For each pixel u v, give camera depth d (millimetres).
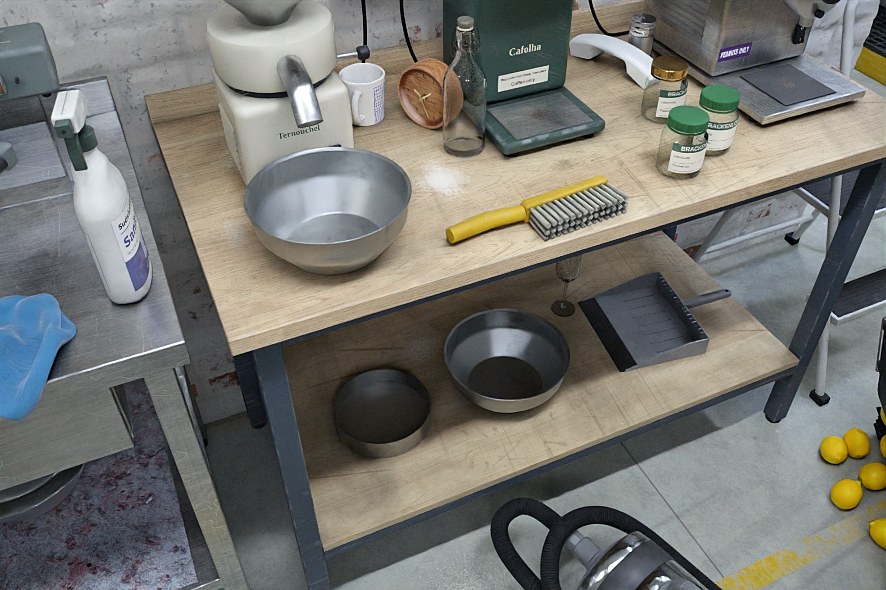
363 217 1234
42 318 996
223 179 1320
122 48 1371
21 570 1423
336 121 1217
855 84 1498
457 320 1935
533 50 1394
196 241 1199
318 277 1137
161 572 1420
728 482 1875
